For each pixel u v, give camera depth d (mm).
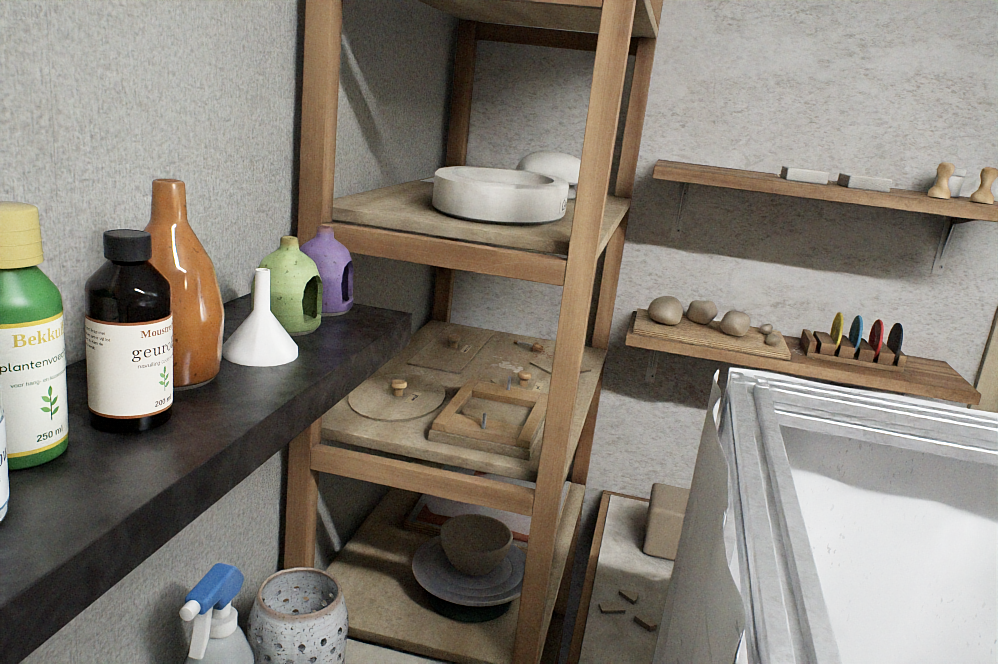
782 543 548
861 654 951
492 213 1033
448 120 1651
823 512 919
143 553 487
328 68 956
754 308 1615
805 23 1464
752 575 503
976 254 1499
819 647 427
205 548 960
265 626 955
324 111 970
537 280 964
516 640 1102
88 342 551
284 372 716
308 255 881
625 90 1564
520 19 1418
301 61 990
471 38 1553
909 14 1424
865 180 1339
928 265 1522
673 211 1603
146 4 699
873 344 1472
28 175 603
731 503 888
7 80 571
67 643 741
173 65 748
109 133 680
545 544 1054
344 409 1197
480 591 1225
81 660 765
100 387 554
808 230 1554
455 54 1621
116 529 457
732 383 848
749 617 489
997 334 1509
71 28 621
